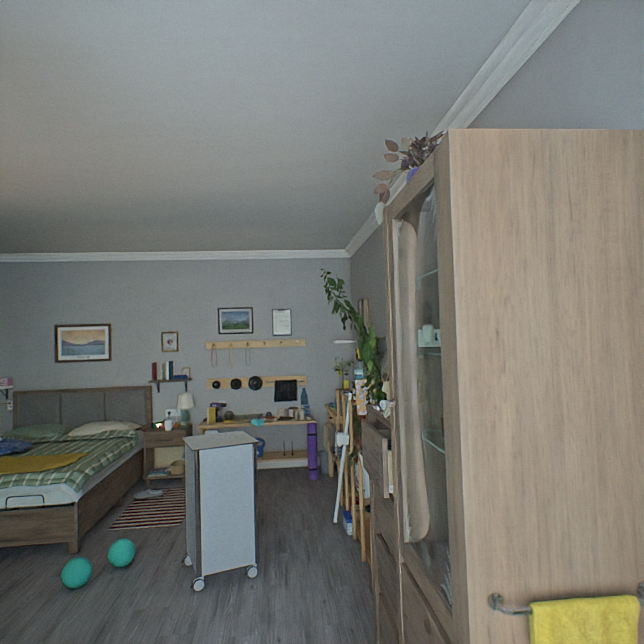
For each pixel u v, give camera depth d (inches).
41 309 221.72
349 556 134.21
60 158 110.03
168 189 134.02
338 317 235.01
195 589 117.83
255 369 230.20
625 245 39.52
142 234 187.90
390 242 58.91
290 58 73.60
